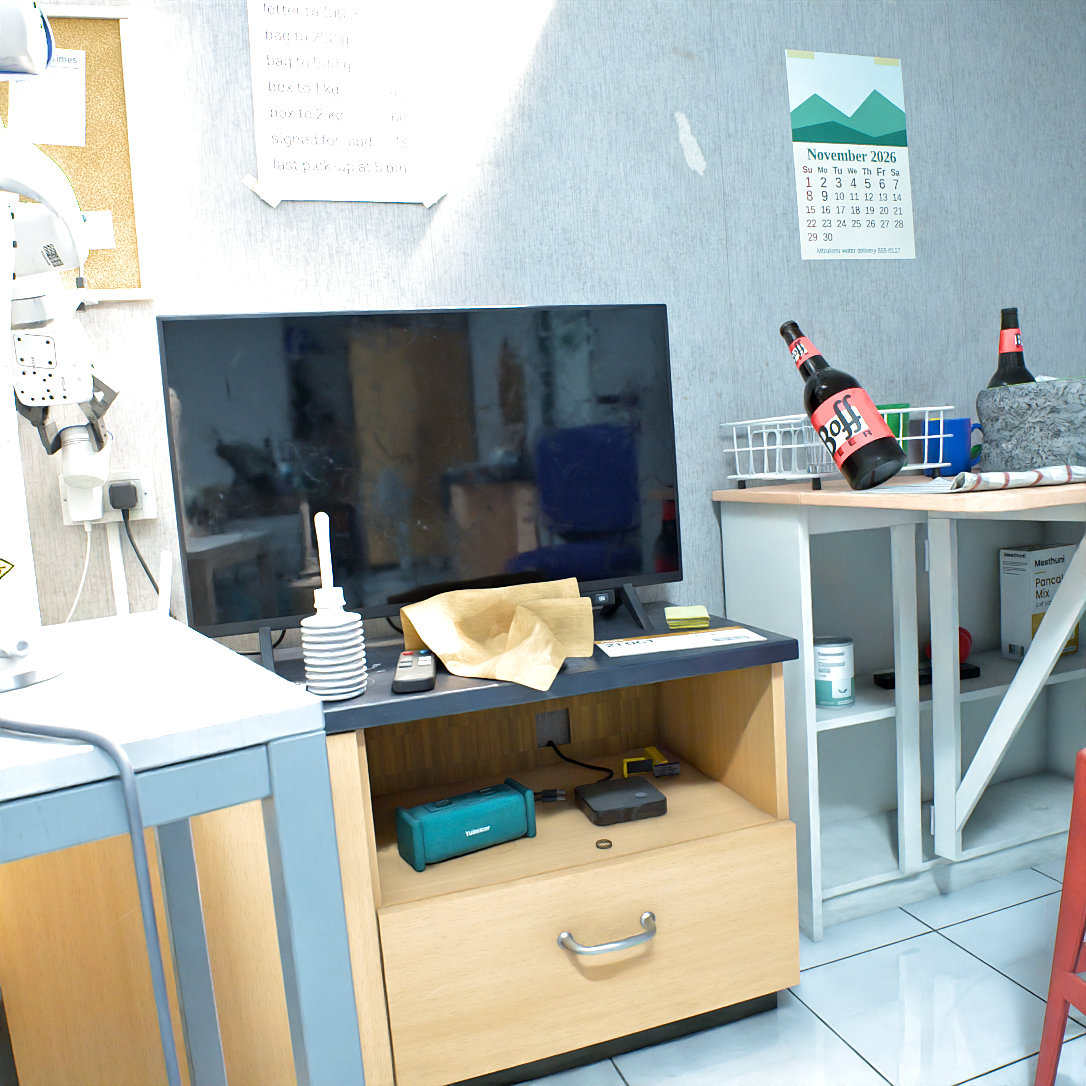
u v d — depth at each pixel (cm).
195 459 115.1
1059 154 178.7
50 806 37.1
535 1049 108.6
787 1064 113.1
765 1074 111.6
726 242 156.2
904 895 150.1
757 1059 114.6
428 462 124.6
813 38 159.0
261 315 116.4
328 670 99.6
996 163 173.7
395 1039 102.9
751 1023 122.3
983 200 173.2
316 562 120.8
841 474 134.3
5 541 51.3
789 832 117.8
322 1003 44.1
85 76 122.3
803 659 136.9
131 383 128.2
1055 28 176.5
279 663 123.7
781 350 161.1
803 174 160.1
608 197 148.9
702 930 114.7
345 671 100.9
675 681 146.0
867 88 163.1
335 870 44.2
